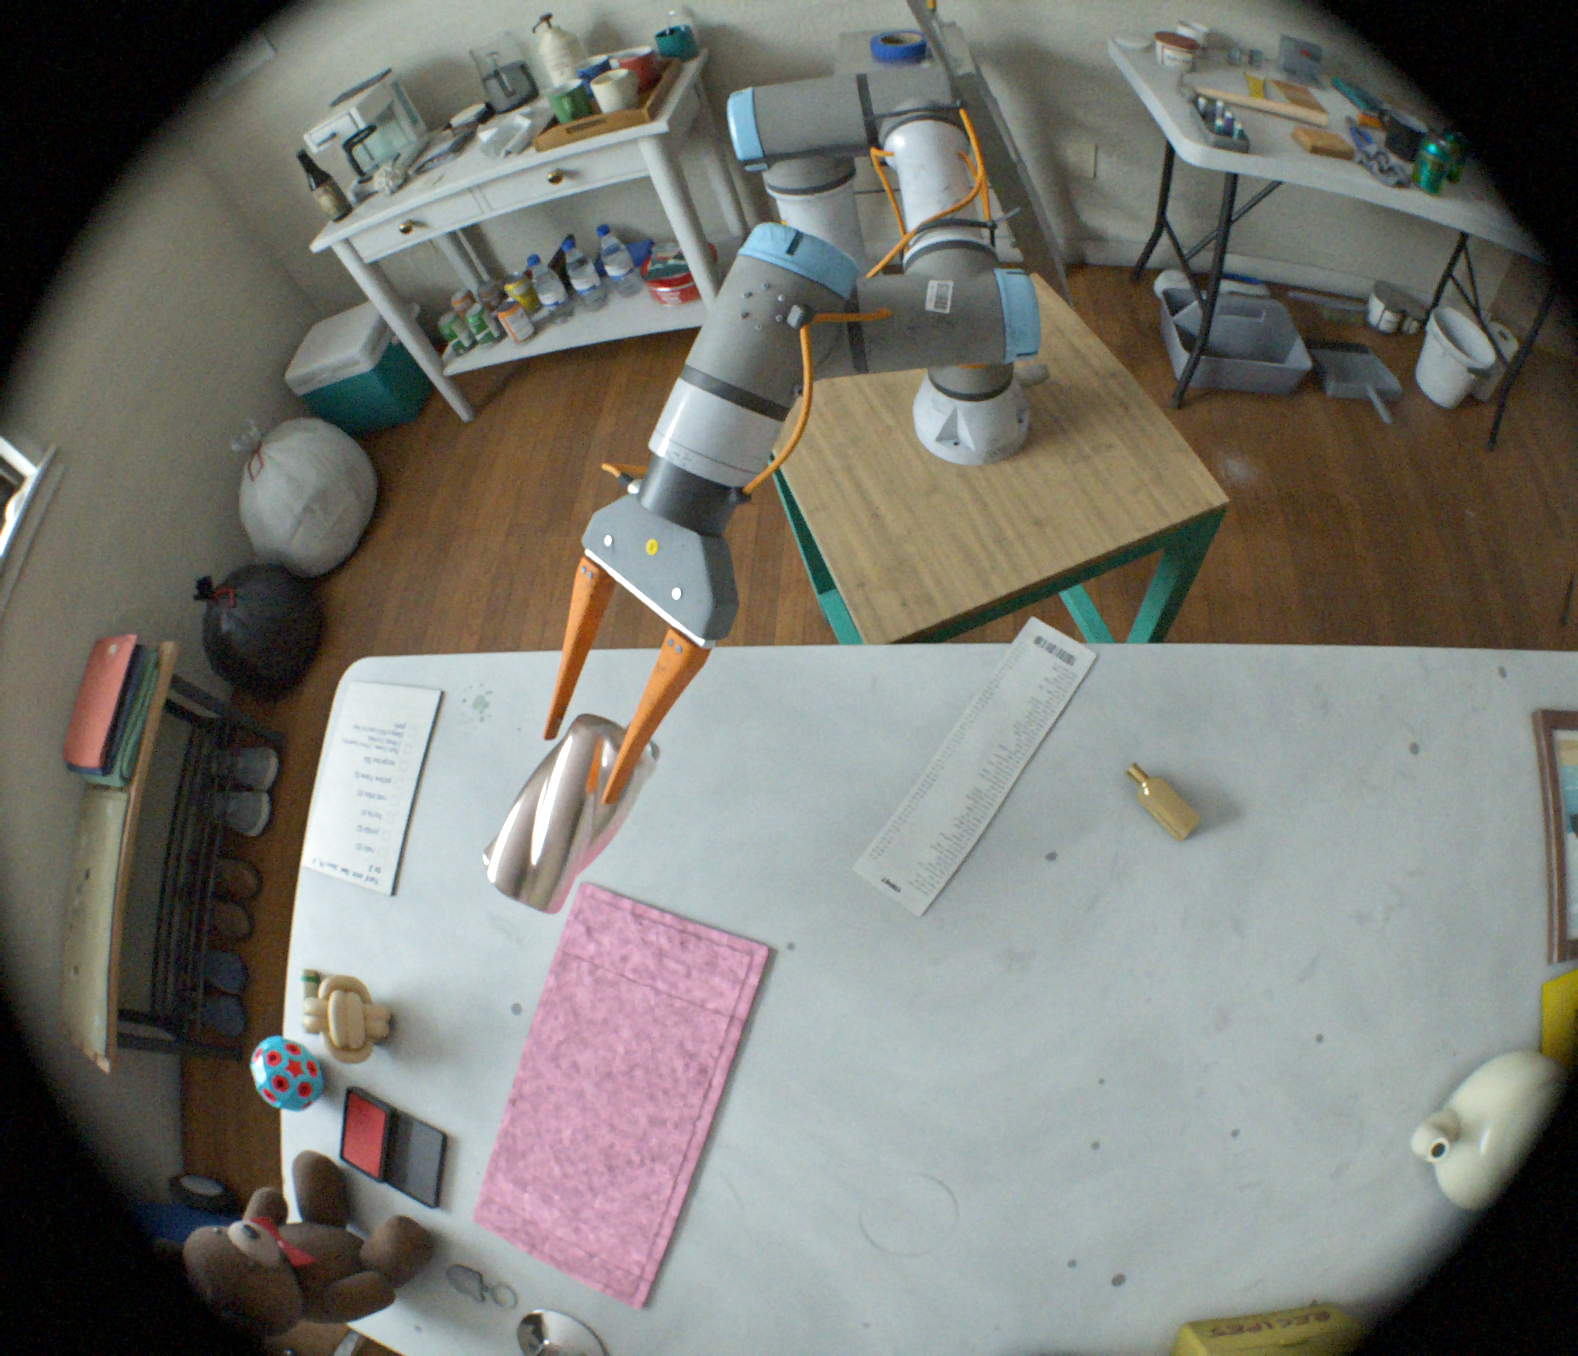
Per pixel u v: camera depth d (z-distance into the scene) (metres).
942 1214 0.469
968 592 0.741
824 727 0.632
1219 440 1.505
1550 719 0.475
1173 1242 0.420
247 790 1.593
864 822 0.597
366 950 0.628
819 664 0.654
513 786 0.664
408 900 0.640
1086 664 0.609
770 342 0.358
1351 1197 0.392
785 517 1.615
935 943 0.552
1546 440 1.328
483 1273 0.491
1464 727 0.513
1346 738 0.540
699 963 0.573
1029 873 0.558
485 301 1.718
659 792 0.637
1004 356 0.436
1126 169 1.469
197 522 1.615
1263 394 1.533
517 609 1.659
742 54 1.289
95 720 1.139
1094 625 1.257
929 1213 0.471
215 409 1.616
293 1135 0.563
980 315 0.413
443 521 1.820
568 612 1.628
